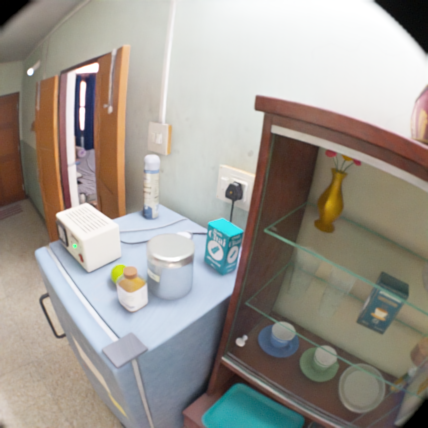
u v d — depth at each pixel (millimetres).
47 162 2124
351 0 358
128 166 1280
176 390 718
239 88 727
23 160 3748
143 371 516
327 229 525
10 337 1661
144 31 901
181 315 597
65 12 1346
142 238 873
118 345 485
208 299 653
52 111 1800
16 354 1535
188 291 660
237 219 906
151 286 640
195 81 829
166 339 532
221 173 852
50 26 1616
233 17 625
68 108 1921
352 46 439
